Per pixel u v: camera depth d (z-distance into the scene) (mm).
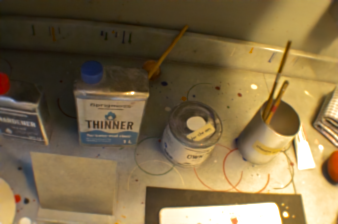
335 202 568
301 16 630
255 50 679
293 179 582
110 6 597
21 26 583
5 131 483
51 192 424
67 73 622
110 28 609
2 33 593
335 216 548
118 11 609
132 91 426
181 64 705
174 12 619
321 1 594
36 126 464
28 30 594
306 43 701
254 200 534
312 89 758
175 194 512
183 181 534
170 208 486
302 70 742
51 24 587
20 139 504
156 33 628
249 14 627
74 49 651
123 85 428
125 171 523
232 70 730
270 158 566
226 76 713
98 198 438
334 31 666
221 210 501
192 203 508
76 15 609
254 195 540
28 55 630
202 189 532
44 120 471
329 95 716
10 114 438
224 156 582
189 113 523
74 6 589
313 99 736
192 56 690
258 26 656
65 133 541
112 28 610
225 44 661
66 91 595
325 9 612
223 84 696
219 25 652
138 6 601
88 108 437
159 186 519
